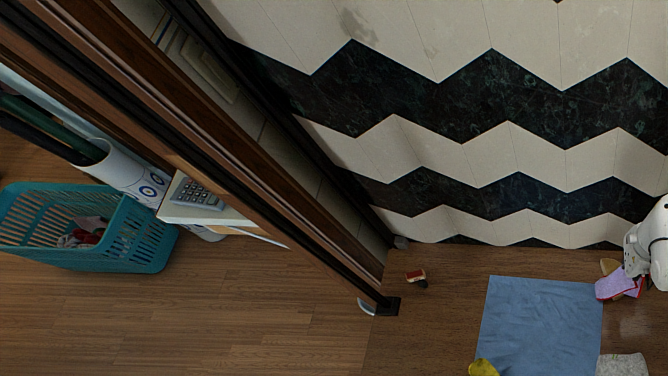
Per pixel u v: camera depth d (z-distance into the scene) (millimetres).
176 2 435
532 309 923
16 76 1135
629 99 570
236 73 522
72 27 415
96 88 359
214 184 650
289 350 1602
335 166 710
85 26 419
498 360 877
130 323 1601
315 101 582
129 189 1405
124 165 1355
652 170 710
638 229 590
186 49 528
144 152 1414
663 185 749
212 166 462
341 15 466
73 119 1280
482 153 677
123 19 449
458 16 465
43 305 1605
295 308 1663
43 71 460
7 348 1540
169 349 1575
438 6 455
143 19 482
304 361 1590
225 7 460
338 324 1651
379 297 852
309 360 1593
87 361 1541
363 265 955
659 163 693
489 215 853
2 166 1810
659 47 497
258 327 1627
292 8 460
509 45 497
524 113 596
